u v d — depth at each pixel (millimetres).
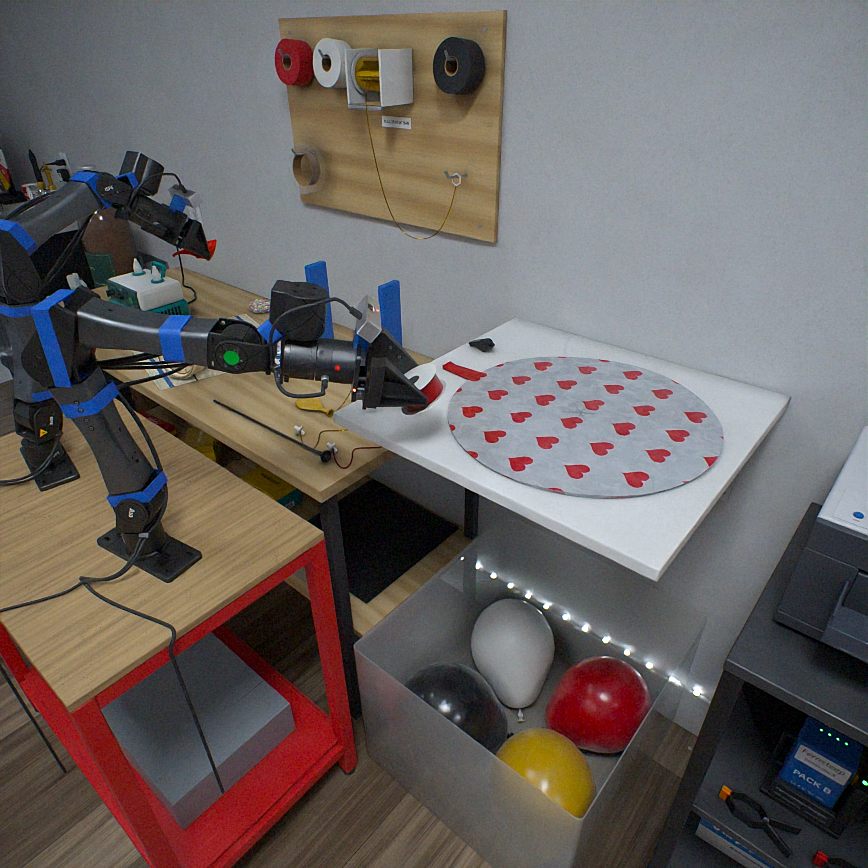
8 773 1541
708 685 1523
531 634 1601
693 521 824
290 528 1126
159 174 1289
